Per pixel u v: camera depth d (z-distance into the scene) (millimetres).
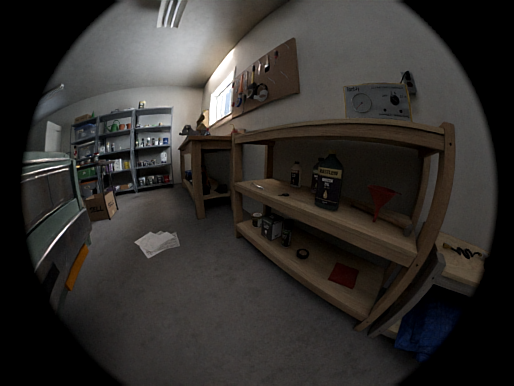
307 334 336
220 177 2215
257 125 1236
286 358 236
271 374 168
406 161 376
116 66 716
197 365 170
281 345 300
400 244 229
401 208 421
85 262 343
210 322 391
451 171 86
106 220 985
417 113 258
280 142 1038
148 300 396
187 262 752
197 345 263
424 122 241
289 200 607
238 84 1360
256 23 839
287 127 505
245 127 1409
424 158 263
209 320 400
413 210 340
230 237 1091
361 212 462
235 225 1058
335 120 343
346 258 624
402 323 139
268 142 1029
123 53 556
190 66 1716
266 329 381
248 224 1045
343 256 644
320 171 499
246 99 1274
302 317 428
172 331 290
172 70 1667
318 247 754
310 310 460
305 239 846
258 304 516
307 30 509
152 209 1495
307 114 789
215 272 708
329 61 529
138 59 906
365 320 261
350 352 185
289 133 508
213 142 1291
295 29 574
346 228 369
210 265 760
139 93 1847
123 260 580
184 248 885
